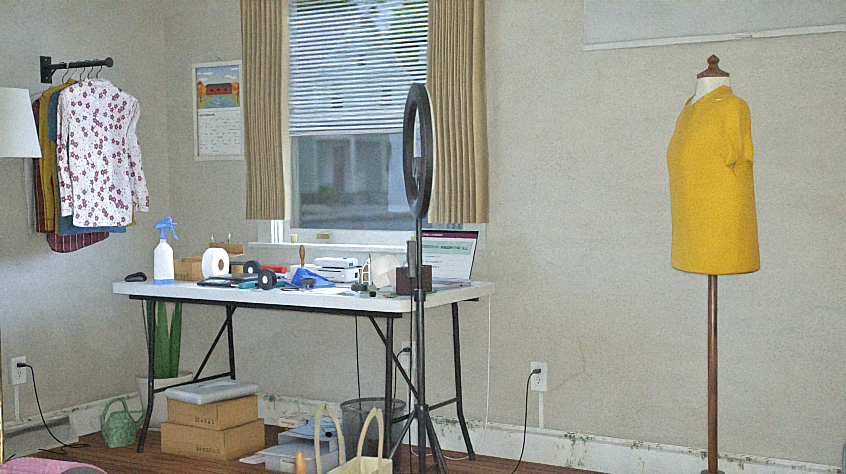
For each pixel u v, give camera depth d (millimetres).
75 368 5250
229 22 5441
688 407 4319
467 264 4579
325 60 5122
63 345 5190
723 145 3658
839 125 3967
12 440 4905
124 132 5037
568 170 4530
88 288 5304
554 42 4531
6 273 4925
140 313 5580
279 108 5207
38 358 5075
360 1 5006
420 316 3695
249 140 5327
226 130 5481
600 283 4483
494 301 4746
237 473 4568
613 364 4474
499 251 4720
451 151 4714
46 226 4822
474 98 4641
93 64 4893
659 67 4303
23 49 4976
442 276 4633
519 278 4676
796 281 4076
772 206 4106
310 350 5291
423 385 3711
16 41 4945
